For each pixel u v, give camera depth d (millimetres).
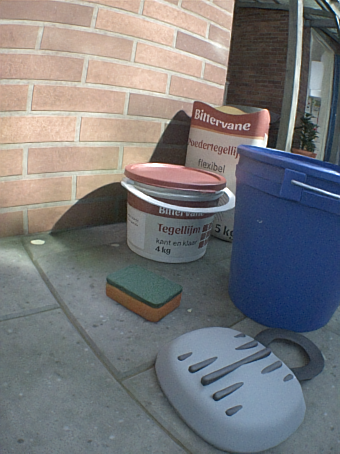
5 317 328
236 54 3725
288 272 341
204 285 482
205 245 576
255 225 362
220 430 198
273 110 3479
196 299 440
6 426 180
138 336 345
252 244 373
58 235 590
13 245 515
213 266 552
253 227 366
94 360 294
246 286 397
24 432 181
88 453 179
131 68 582
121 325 361
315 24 2818
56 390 241
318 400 249
